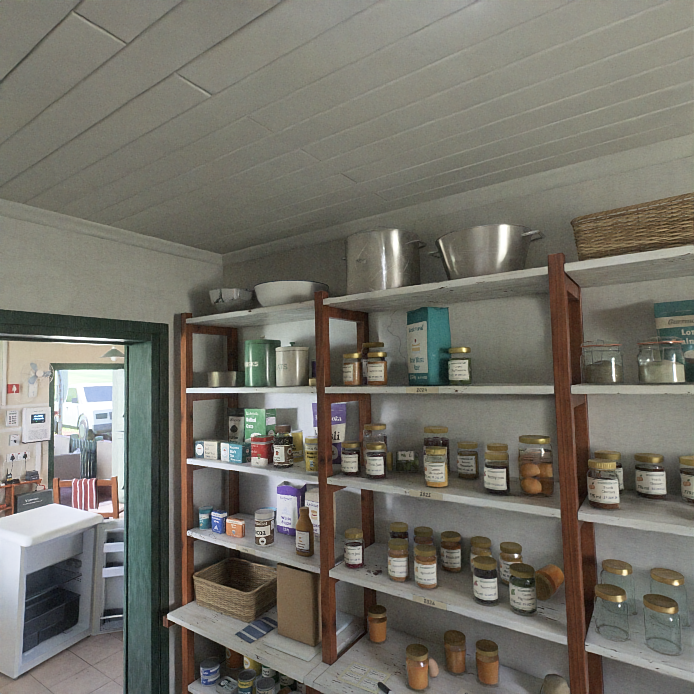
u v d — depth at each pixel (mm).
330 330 2031
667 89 1067
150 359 2084
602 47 922
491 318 1623
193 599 2060
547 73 998
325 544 1607
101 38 863
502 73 994
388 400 1851
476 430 1640
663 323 1253
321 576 1612
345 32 863
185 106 1085
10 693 2724
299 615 1699
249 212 1795
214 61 933
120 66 941
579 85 1043
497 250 1347
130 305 2019
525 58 952
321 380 1642
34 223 1724
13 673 2825
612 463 1171
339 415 1871
